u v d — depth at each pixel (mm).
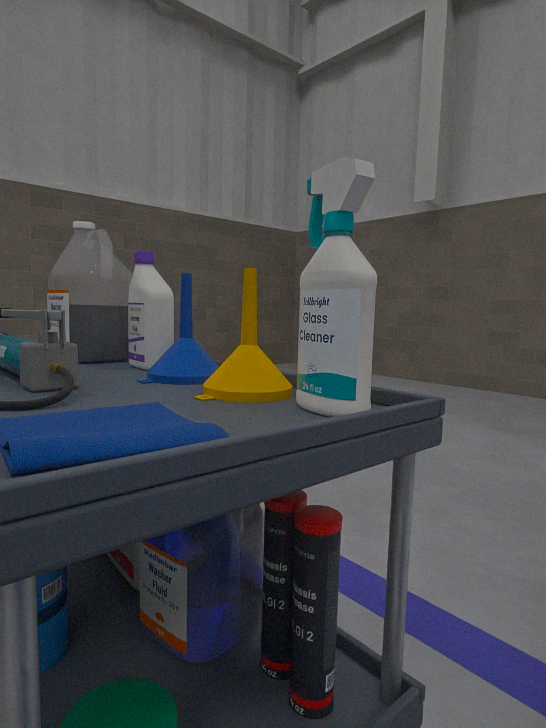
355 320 473
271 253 8539
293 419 486
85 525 265
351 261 476
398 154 7270
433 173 6347
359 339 477
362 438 429
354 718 537
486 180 6331
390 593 543
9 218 5746
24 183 5814
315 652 521
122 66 6574
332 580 517
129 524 283
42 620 585
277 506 560
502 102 6121
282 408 540
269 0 8110
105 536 274
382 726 506
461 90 6473
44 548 252
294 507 560
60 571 608
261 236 8347
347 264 474
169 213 7135
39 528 249
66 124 6156
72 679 583
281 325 8883
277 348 8876
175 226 7223
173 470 300
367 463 437
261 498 353
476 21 6269
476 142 6375
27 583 266
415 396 538
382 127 7512
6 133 5724
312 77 8543
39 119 5983
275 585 573
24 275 5919
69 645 641
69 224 6209
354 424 418
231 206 7991
